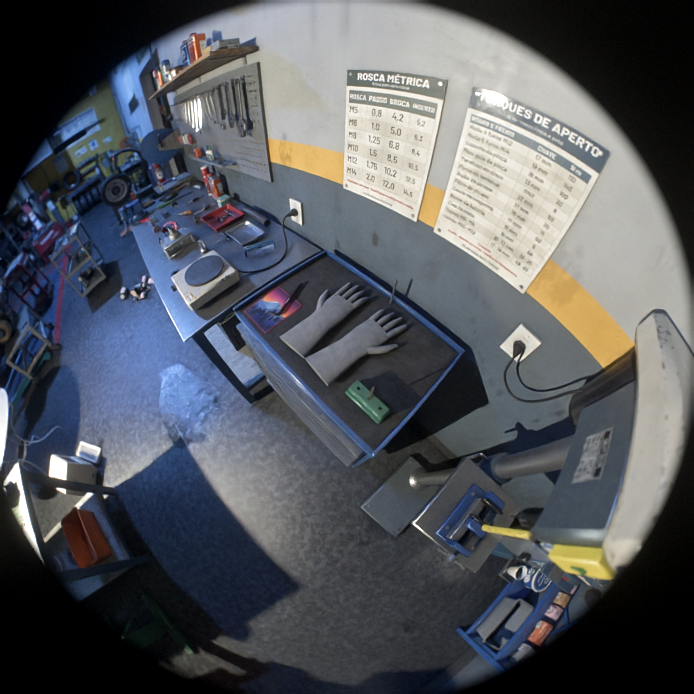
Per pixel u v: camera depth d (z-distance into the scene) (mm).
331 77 426
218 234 1163
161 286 977
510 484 1053
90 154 3155
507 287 551
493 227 475
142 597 785
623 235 227
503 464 578
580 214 287
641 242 198
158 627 633
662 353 150
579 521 174
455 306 742
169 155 1388
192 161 1509
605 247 277
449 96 310
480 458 1158
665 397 120
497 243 494
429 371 750
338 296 862
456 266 644
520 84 190
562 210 314
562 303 438
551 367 557
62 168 2697
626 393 227
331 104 509
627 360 262
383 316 851
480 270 589
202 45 390
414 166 514
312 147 695
